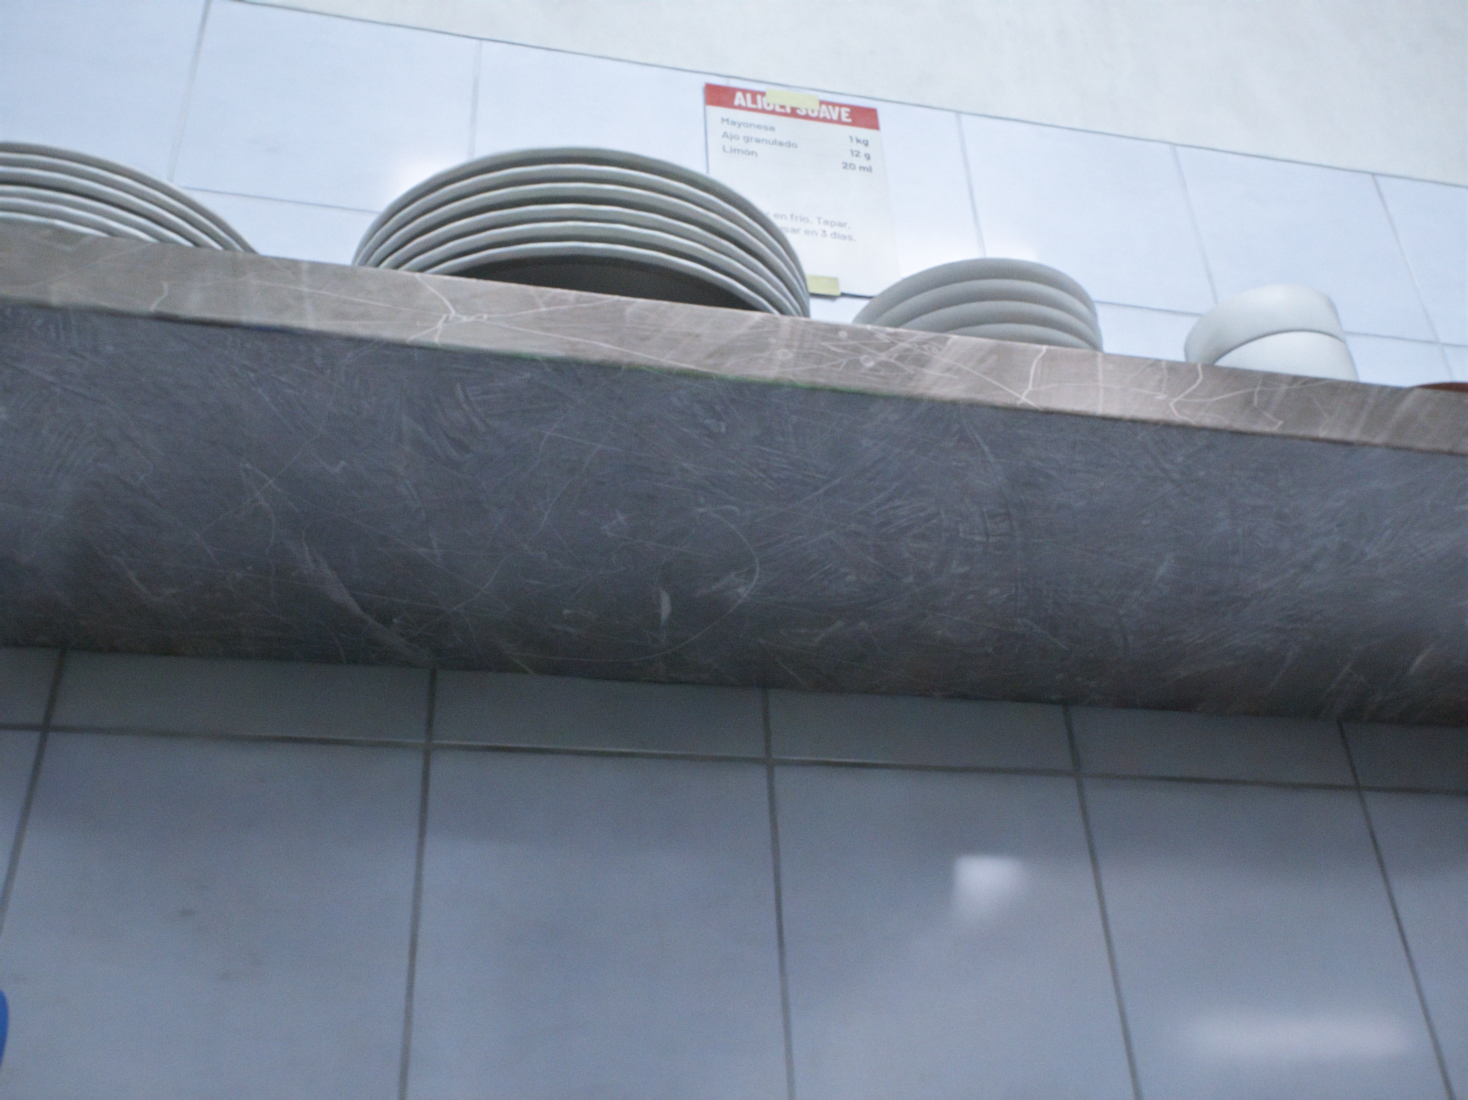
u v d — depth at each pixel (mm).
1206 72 1314
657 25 1173
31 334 558
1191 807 897
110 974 705
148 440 621
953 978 803
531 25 1138
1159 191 1209
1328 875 894
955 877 835
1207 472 683
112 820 744
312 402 603
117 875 730
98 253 561
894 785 858
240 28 1063
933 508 699
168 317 554
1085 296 826
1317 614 818
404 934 747
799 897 807
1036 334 772
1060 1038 799
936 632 815
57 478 642
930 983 798
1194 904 862
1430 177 1307
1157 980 831
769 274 705
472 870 773
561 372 593
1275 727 944
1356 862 904
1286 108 1312
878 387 618
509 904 768
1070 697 901
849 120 1162
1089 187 1191
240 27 1063
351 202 1000
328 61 1066
